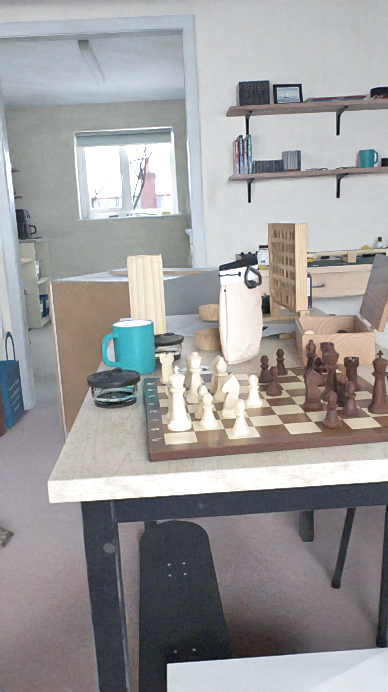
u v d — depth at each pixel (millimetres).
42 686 1434
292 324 1621
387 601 1494
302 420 841
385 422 815
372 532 2035
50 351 5214
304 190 3411
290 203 3423
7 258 3410
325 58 3273
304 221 3408
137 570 1887
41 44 4437
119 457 779
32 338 5859
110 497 724
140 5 3185
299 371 1098
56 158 6827
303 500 776
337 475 730
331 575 1807
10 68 5063
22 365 3539
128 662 833
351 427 804
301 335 1186
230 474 724
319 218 3447
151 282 1537
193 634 1448
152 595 1602
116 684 812
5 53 4617
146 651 1393
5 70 5119
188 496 769
